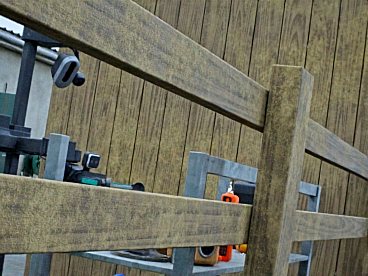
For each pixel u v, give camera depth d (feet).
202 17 13.454
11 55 42.720
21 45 41.838
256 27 13.028
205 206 4.559
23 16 2.652
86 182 7.283
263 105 5.449
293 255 8.694
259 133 12.772
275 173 5.411
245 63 13.020
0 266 8.149
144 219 3.769
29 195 2.799
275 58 12.823
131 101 13.803
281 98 5.463
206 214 4.591
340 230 9.023
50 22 2.804
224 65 4.601
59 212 3.011
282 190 5.375
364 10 12.302
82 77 8.279
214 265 6.140
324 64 12.469
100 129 13.987
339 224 8.909
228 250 6.611
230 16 13.239
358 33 12.297
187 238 4.342
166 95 13.552
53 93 14.496
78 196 3.139
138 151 13.630
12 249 2.730
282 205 5.362
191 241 4.407
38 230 2.881
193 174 5.305
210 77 4.403
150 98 13.667
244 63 13.027
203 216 4.547
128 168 13.658
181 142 13.314
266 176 5.435
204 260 5.972
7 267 21.293
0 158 38.739
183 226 4.264
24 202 2.773
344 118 12.222
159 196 3.911
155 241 3.924
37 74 45.384
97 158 7.559
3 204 2.651
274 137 5.448
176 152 13.328
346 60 12.325
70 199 3.081
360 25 12.300
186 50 4.031
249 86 5.100
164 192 13.324
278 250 5.352
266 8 12.997
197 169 5.298
